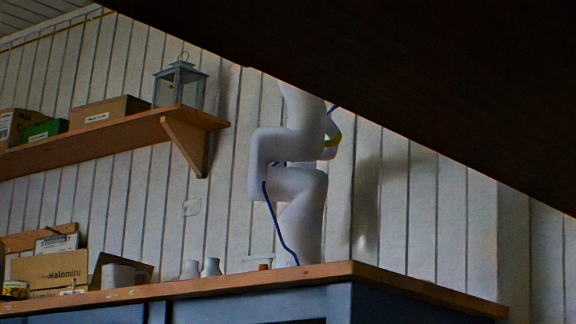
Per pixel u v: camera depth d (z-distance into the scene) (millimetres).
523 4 285
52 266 3181
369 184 3036
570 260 2664
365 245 3002
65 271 3153
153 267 3310
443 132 394
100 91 3760
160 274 3410
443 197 2898
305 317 2330
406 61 329
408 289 2372
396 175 2993
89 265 3593
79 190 3702
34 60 4037
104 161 3662
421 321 2484
